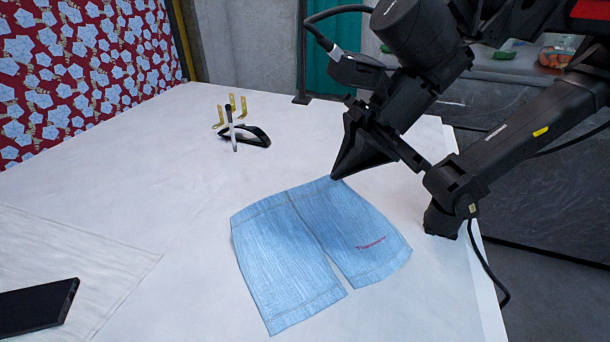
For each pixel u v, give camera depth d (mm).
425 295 396
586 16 276
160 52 950
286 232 438
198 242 463
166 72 994
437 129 811
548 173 1122
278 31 1715
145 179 594
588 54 366
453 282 413
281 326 352
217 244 460
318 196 376
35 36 613
